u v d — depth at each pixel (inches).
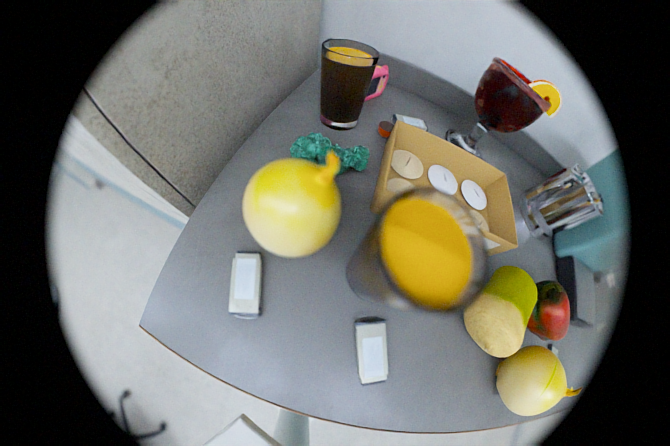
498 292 6.01
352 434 29.60
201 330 5.87
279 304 6.75
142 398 23.46
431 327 7.19
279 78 10.57
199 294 6.34
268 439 4.37
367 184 9.27
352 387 5.98
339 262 7.68
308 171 5.01
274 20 6.84
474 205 9.52
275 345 6.19
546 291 6.54
